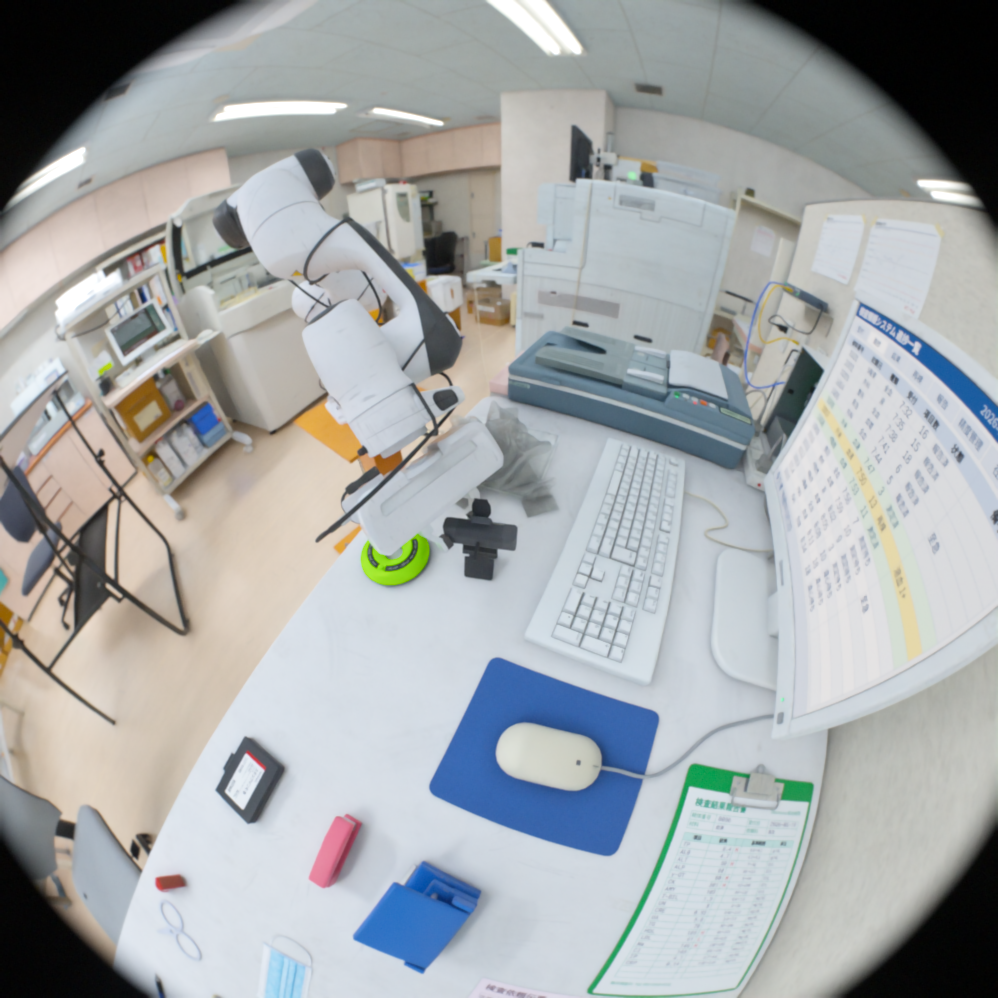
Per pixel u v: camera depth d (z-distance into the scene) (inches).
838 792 7.80
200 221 61.70
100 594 26.21
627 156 69.69
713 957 4.23
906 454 5.47
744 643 14.27
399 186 89.35
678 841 9.06
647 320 49.66
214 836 8.09
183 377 54.88
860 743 8.27
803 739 10.85
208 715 34.08
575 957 5.93
